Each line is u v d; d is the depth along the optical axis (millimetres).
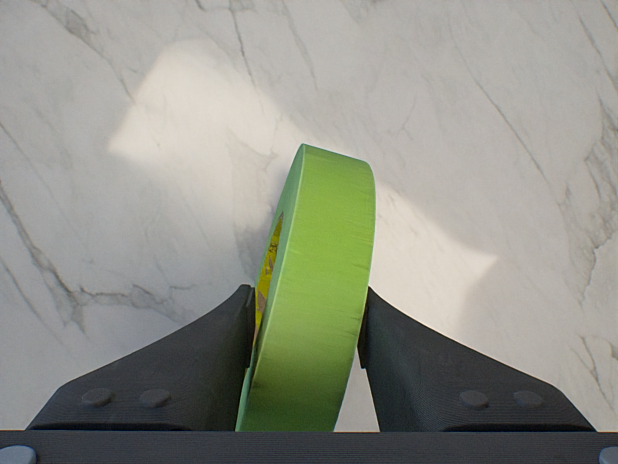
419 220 266
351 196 151
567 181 274
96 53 244
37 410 249
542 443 66
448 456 63
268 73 254
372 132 261
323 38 256
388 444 65
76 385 84
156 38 247
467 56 264
